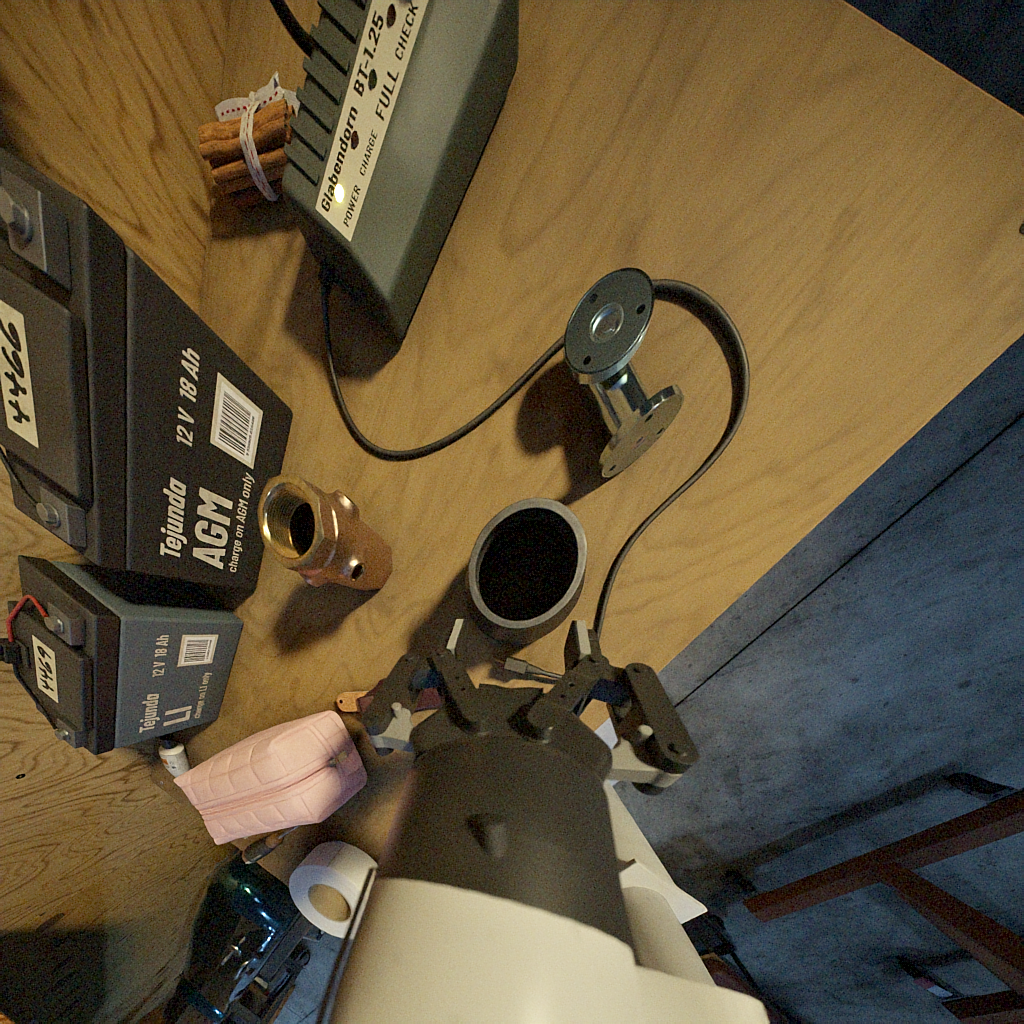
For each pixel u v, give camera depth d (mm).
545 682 283
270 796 292
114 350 164
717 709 979
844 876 898
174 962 1479
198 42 190
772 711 937
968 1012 941
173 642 300
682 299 179
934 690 814
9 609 246
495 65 156
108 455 184
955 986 1070
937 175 144
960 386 163
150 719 337
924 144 142
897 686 833
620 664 259
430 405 233
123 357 168
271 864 539
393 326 210
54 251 139
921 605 765
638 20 152
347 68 153
